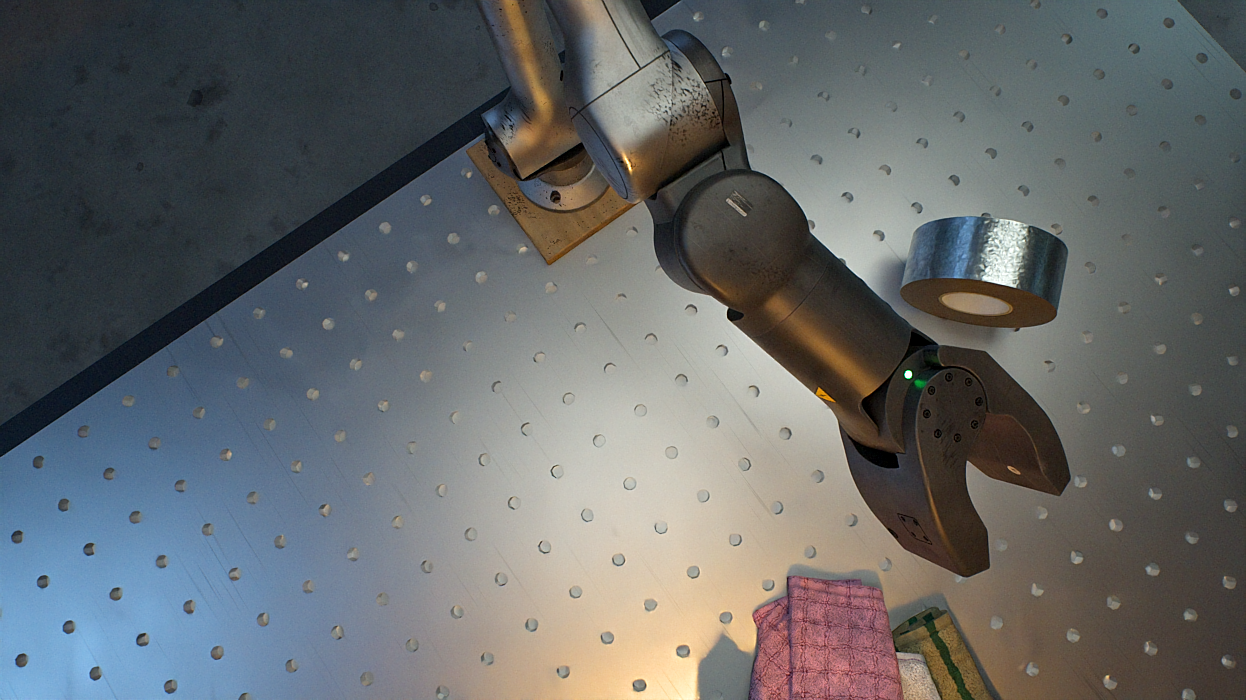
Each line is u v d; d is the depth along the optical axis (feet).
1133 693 2.277
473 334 2.475
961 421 1.301
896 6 2.672
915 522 1.369
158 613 2.328
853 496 2.380
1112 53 2.638
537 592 2.334
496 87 5.844
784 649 2.226
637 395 2.438
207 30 5.937
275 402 2.439
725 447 2.408
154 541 2.365
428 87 5.846
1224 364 2.448
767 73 2.630
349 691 2.287
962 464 1.303
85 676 2.297
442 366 2.457
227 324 2.484
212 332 2.479
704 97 1.175
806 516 2.370
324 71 5.873
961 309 2.355
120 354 2.478
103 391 2.447
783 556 2.350
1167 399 2.429
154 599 2.335
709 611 2.322
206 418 2.431
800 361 1.308
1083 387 2.437
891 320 1.312
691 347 2.464
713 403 2.433
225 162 5.747
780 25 2.661
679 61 1.170
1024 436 1.358
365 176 5.723
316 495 2.388
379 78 5.861
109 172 5.737
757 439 2.412
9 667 2.303
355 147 5.764
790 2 2.676
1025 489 2.382
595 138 1.186
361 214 2.558
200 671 2.298
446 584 2.339
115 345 5.506
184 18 5.956
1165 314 2.477
